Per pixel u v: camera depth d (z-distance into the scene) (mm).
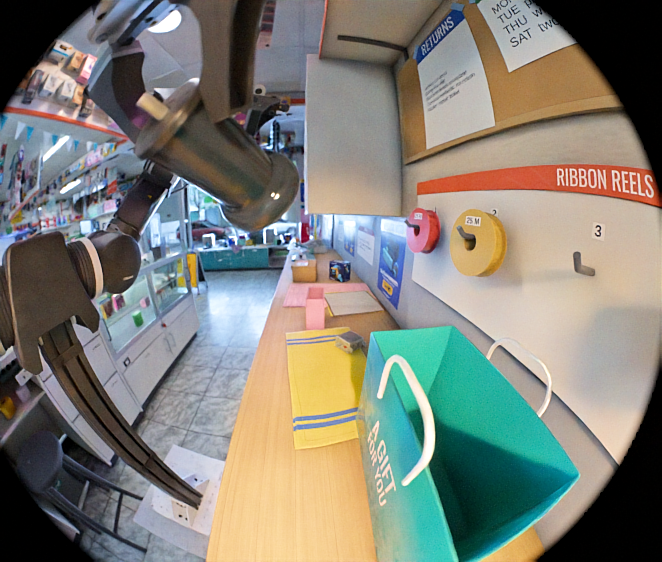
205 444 903
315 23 778
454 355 224
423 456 79
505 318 205
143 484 511
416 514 67
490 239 190
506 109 139
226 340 2026
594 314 72
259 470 206
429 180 370
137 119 70
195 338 2014
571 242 101
